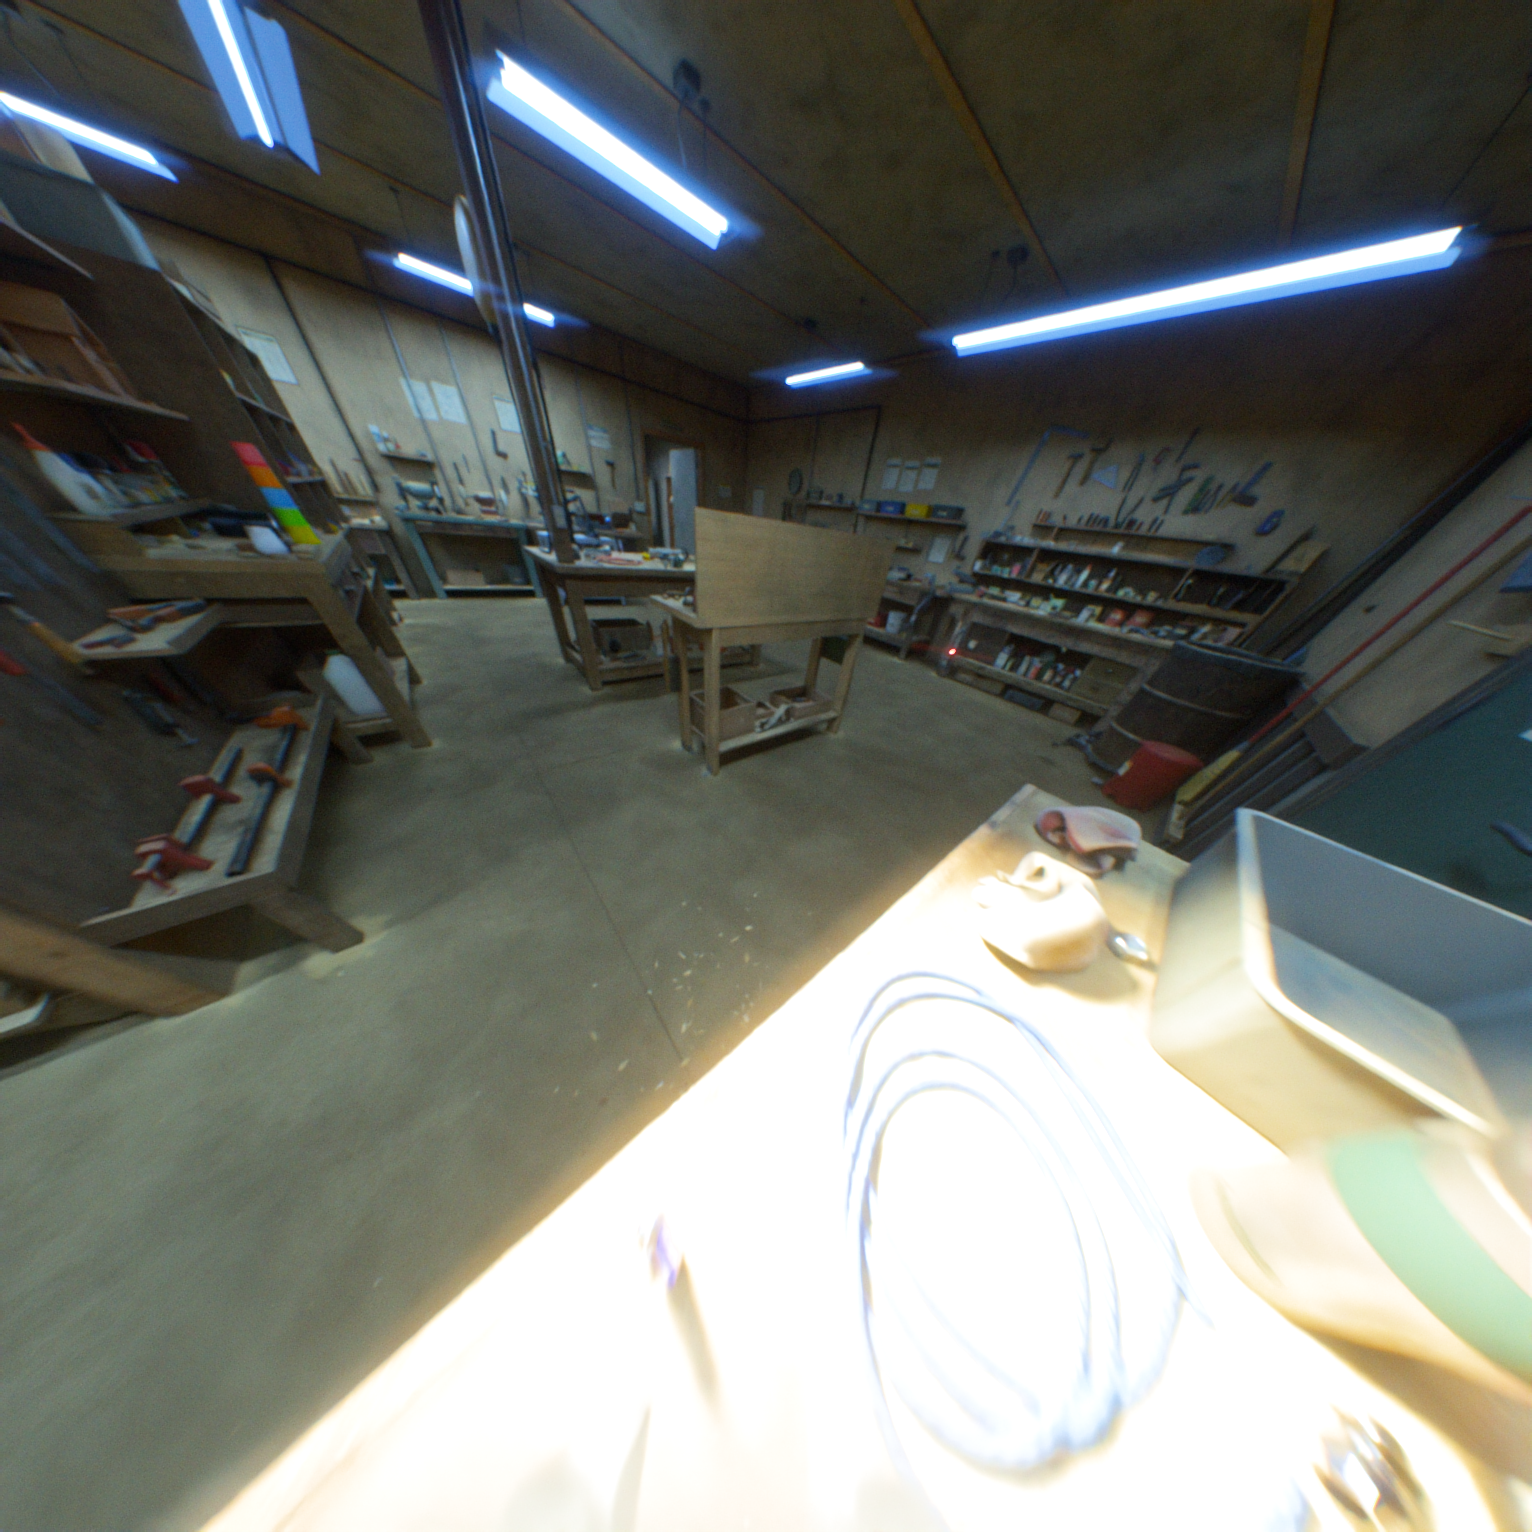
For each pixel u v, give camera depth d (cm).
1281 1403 18.1
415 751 185.1
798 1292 19.2
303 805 105.9
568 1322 17.6
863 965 34.7
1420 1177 15.7
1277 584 253.7
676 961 115.6
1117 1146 25.3
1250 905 29.8
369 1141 75.9
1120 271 228.1
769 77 156.6
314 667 183.2
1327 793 108.5
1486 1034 34.0
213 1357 55.3
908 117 163.7
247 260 274.2
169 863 82.9
